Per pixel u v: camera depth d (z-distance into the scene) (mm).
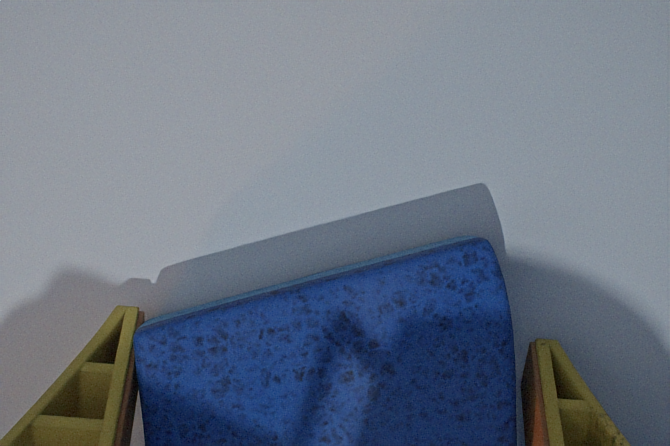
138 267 303
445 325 279
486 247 279
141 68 301
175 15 301
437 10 303
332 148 303
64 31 300
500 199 305
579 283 307
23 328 302
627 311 308
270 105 302
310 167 303
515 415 281
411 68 303
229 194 303
